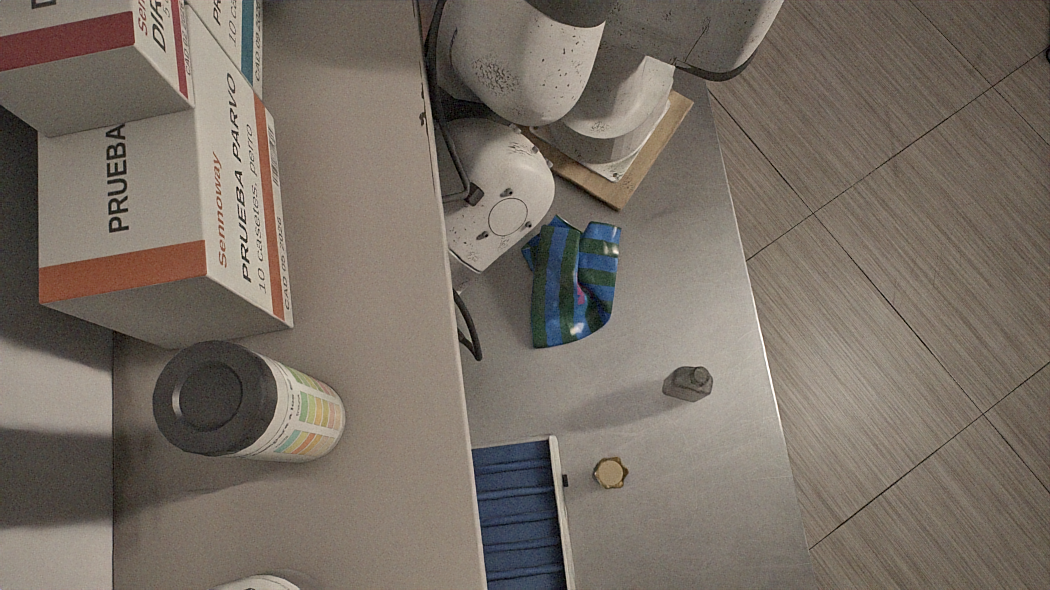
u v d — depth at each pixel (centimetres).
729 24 57.2
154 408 28.3
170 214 31.2
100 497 38.2
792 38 196.0
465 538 38.2
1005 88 191.1
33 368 34.4
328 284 41.7
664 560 80.1
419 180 43.2
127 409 40.3
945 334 175.8
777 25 197.0
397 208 42.8
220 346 28.8
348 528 38.5
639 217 89.8
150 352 41.0
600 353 85.8
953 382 173.0
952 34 195.2
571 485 82.3
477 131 49.3
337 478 39.1
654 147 90.7
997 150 186.9
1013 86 191.1
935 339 175.5
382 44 45.4
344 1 46.2
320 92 44.7
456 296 48.5
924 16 196.7
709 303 87.0
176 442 27.9
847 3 198.2
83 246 30.9
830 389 173.2
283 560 38.2
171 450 39.7
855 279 179.6
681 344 85.8
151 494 39.1
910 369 173.9
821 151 187.9
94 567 36.9
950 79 192.0
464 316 49.2
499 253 51.2
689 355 85.5
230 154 35.8
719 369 85.0
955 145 187.5
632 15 64.8
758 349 85.5
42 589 33.0
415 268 41.9
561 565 71.9
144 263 30.7
